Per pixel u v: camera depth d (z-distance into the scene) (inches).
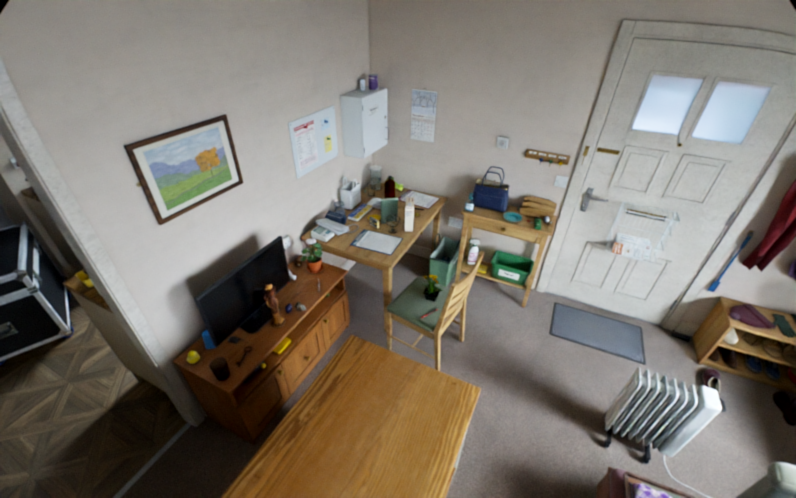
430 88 108.16
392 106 116.70
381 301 124.31
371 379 58.80
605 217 105.85
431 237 138.63
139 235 62.37
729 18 72.73
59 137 48.56
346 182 116.97
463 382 58.56
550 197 109.87
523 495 76.31
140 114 57.08
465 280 83.04
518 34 90.89
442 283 128.53
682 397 71.69
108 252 58.47
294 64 84.01
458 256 123.27
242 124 75.57
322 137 100.95
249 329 81.74
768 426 88.86
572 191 105.40
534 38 89.86
